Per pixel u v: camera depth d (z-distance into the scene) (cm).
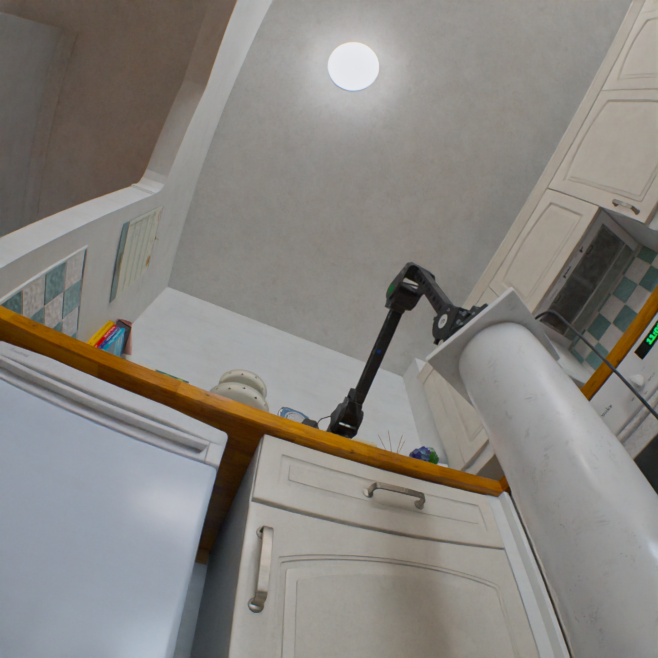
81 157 172.8
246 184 190.7
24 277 71.7
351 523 68.4
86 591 37.2
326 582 55.2
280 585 52.1
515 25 146.0
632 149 113.2
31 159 162.3
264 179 189.9
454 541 74.4
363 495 75.0
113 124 165.8
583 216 134.9
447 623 56.2
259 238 207.0
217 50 121.2
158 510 52.7
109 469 53.7
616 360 73.0
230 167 185.3
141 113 164.9
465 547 73.8
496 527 83.0
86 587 37.6
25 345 64.7
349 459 83.0
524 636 58.3
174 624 39.9
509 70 159.9
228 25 114.8
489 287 191.5
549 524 31.2
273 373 198.2
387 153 185.1
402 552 66.6
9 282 66.1
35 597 32.6
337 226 205.4
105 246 112.5
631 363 68.9
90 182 181.2
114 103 159.8
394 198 198.0
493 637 56.3
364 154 185.2
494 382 48.0
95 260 108.9
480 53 155.9
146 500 53.0
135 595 40.4
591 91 140.0
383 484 75.2
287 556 56.5
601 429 35.1
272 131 176.8
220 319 216.7
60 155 170.1
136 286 161.5
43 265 78.6
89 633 33.1
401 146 183.3
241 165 185.2
